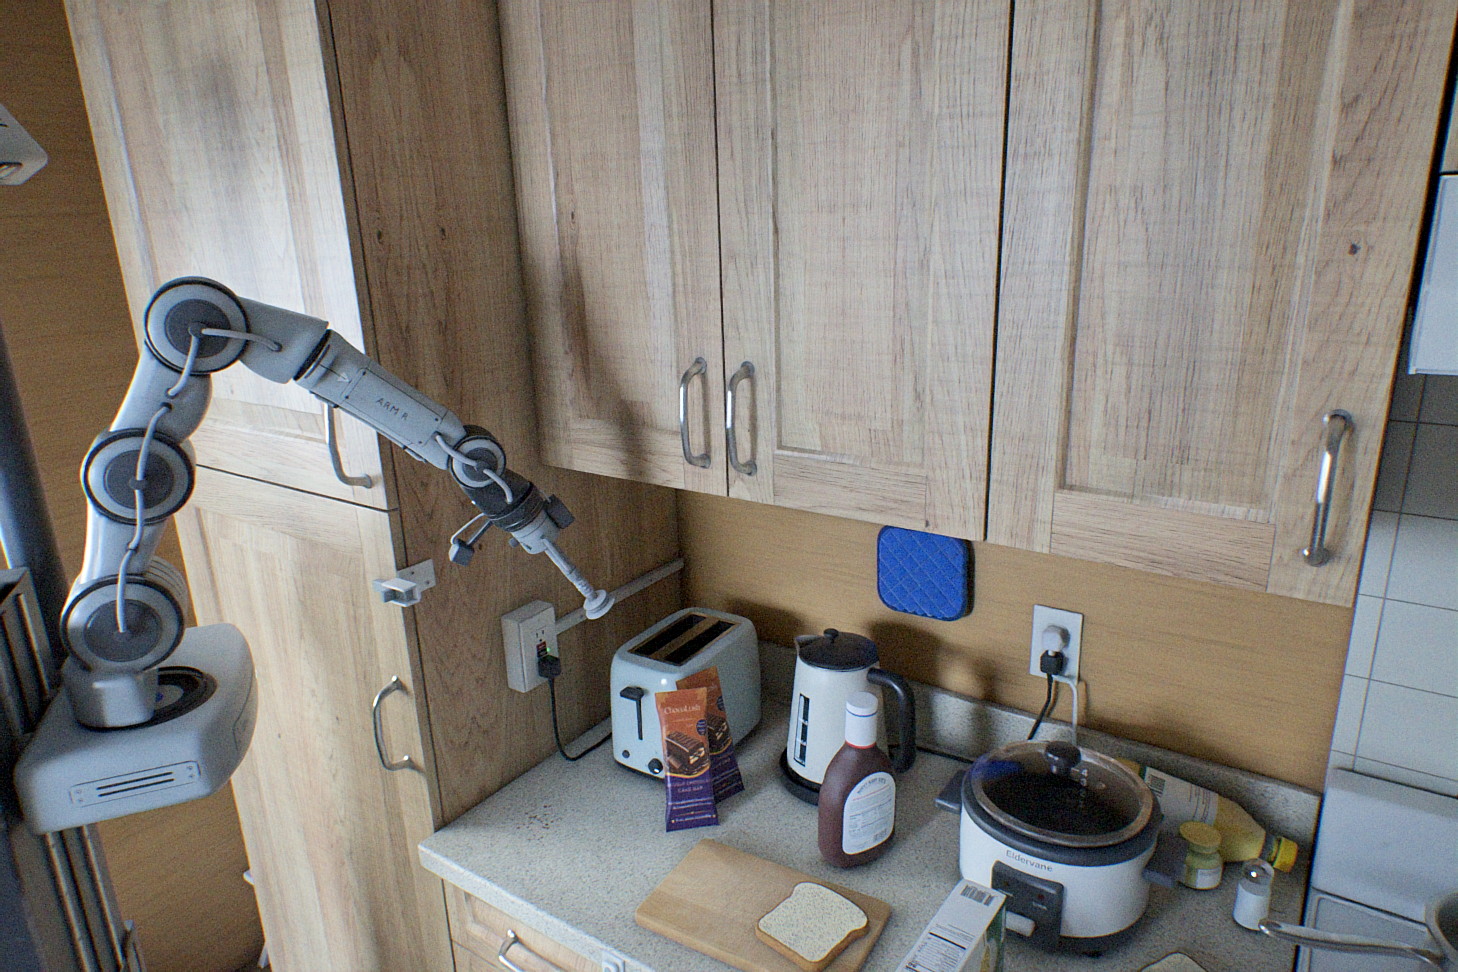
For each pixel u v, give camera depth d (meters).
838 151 1.041
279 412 1.328
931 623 1.513
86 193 1.840
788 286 1.127
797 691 1.418
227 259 1.298
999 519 1.046
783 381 1.168
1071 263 0.934
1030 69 0.908
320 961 1.732
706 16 1.088
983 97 0.939
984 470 1.041
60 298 1.829
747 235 1.133
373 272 1.167
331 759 1.504
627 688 1.431
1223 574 0.928
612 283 1.273
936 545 1.444
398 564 1.262
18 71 1.725
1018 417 1.003
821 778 1.403
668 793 1.359
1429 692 1.137
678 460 1.287
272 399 1.326
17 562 1.091
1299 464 0.866
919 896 1.220
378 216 1.162
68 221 1.822
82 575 0.969
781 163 1.092
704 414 1.241
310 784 1.569
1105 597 1.341
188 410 0.963
